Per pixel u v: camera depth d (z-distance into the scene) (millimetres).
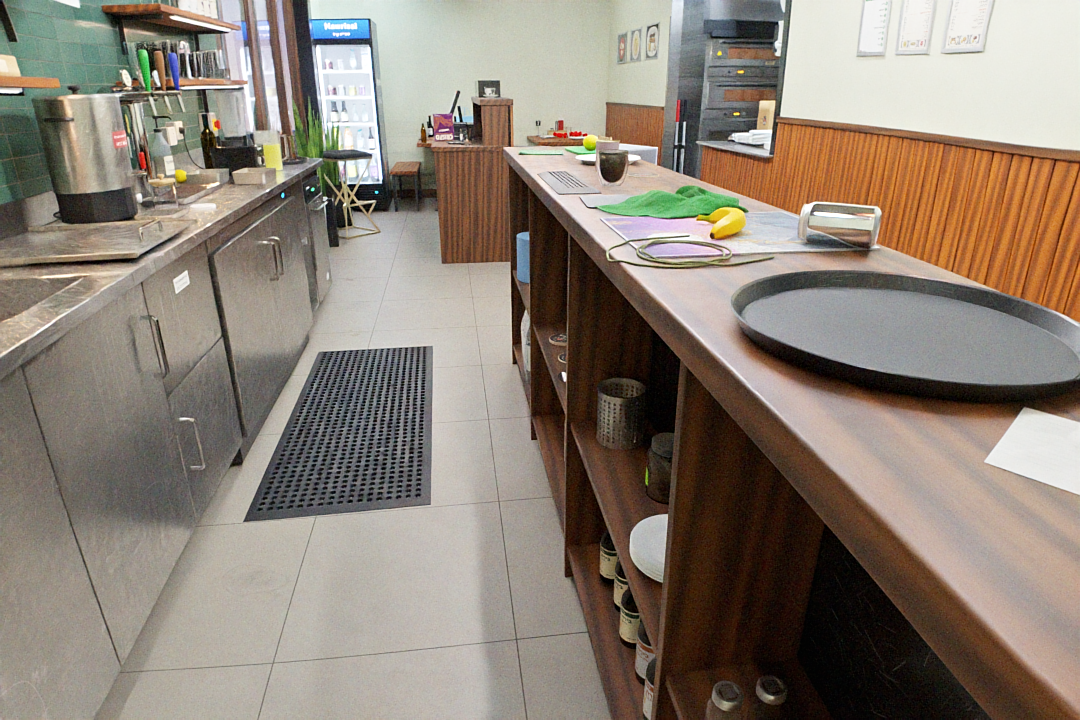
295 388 3088
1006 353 632
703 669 976
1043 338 670
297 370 3286
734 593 927
